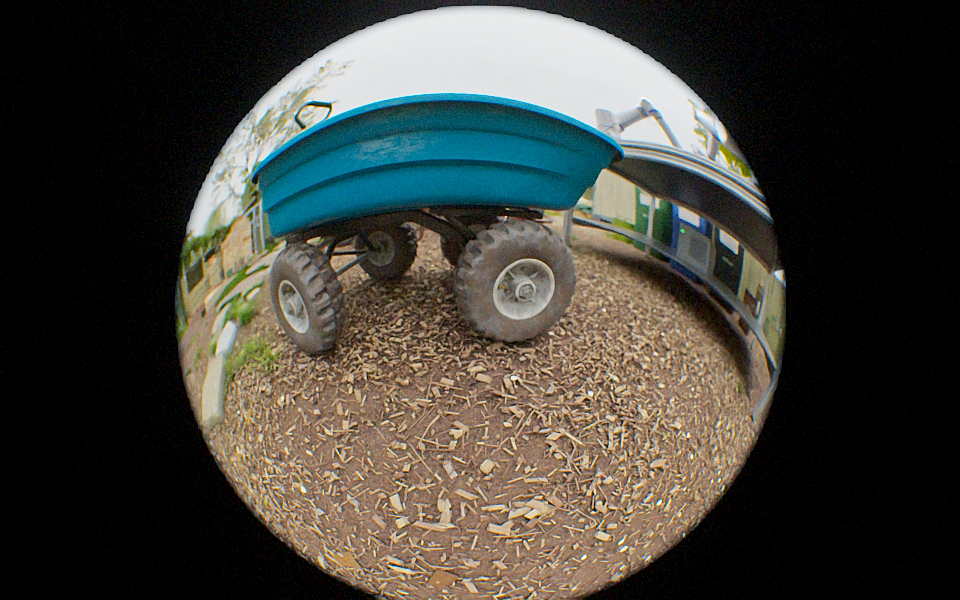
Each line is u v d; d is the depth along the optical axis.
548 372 0.416
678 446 0.187
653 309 0.699
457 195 0.341
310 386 0.329
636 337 0.518
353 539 0.072
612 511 0.135
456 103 0.207
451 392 0.379
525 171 0.331
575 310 0.652
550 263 0.406
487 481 0.230
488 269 0.380
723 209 0.323
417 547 0.106
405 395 0.364
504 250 0.370
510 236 0.363
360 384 0.368
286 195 0.212
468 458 0.265
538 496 0.196
